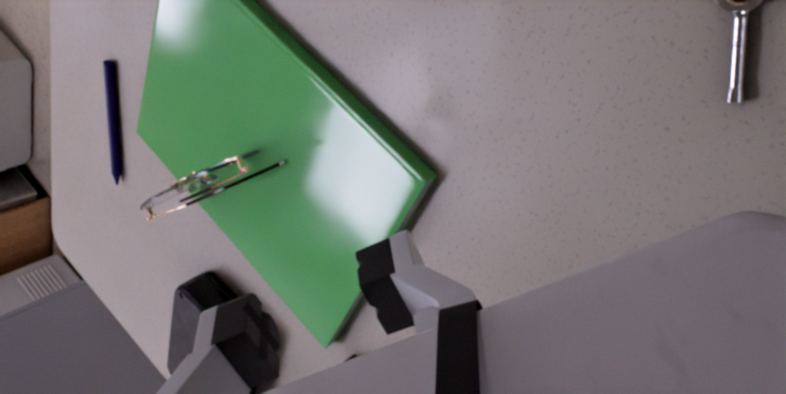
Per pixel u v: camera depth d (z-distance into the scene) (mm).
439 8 312
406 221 371
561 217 308
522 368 109
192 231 536
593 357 105
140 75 506
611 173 284
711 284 107
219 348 163
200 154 471
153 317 642
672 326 104
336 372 126
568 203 303
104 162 597
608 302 113
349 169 376
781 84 232
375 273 159
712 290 106
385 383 118
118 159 569
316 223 412
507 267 338
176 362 565
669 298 108
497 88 306
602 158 284
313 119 381
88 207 653
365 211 379
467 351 113
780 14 225
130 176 573
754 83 237
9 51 2331
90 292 2178
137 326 675
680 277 111
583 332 110
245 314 167
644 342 104
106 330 2103
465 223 346
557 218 309
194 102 454
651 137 268
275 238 446
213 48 420
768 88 235
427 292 145
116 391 1976
